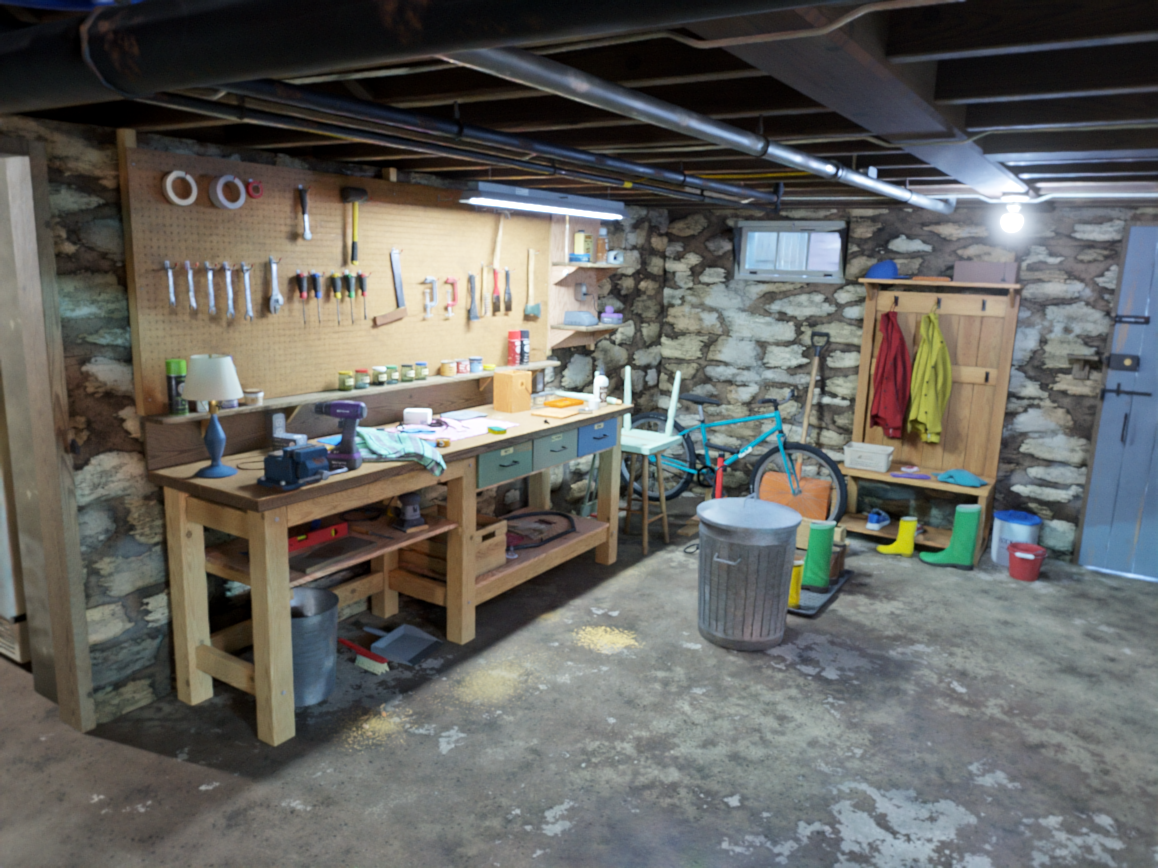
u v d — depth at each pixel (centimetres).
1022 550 488.2
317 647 317.9
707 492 549.5
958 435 526.0
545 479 499.7
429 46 71.4
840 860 246.7
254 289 327.1
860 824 263.0
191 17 82.5
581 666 359.5
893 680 356.1
